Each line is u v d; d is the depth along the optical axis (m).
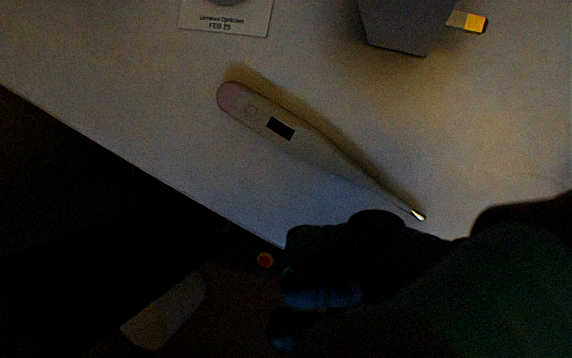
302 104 0.169
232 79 0.178
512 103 0.138
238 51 0.174
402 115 0.155
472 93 0.143
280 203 0.182
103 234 0.516
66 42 0.211
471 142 0.147
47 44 0.217
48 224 0.699
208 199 0.196
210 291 1.322
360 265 0.075
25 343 0.195
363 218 0.081
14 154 0.549
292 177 0.177
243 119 0.169
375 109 0.158
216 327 1.349
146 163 0.206
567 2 0.125
